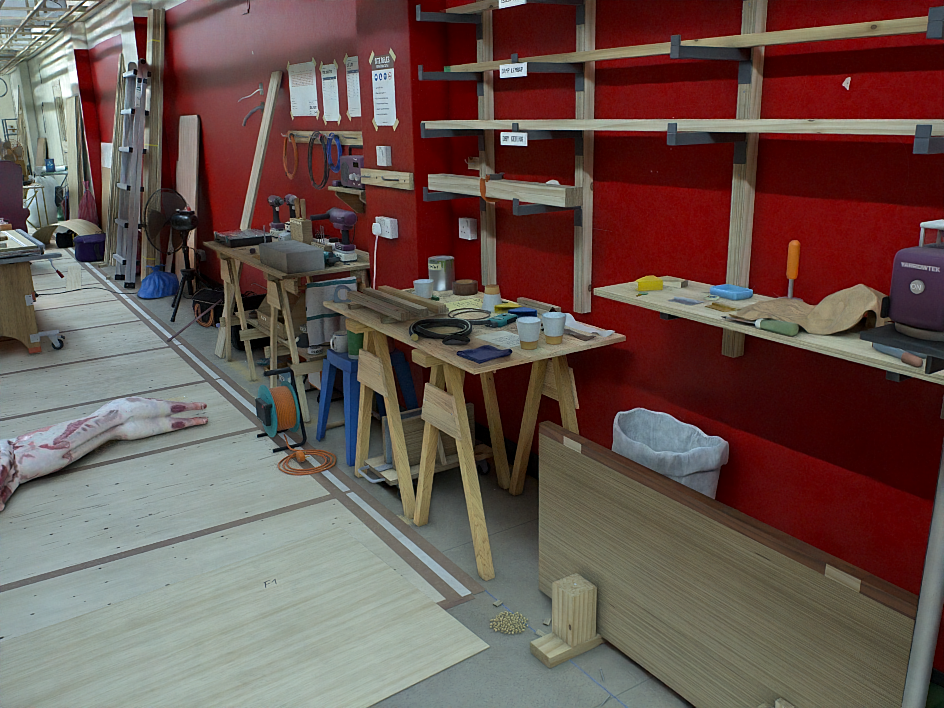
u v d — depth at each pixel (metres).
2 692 2.190
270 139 5.396
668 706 2.098
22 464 3.386
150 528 3.075
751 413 2.403
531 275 3.207
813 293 2.158
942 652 2.016
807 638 1.709
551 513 2.436
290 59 4.879
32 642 2.403
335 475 3.493
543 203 2.713
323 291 3.909
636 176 2.633
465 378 3.778
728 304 2.150
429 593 2.622
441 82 3.455
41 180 11.920
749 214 2.266
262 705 2.130
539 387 3.038
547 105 2.946
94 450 3.814
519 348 2.588
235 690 2.188
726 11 2.232
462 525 3.051
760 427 2.384
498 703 2.125
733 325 1.966
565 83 2.843
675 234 2.535
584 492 2.281
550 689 2.172
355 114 4.266
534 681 2.205
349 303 3.166
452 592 2.622
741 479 2.479
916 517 2.017
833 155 2.040
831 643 1.659
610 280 2.825
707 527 1.902
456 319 2.838
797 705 1.762
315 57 4.571
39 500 3.319
